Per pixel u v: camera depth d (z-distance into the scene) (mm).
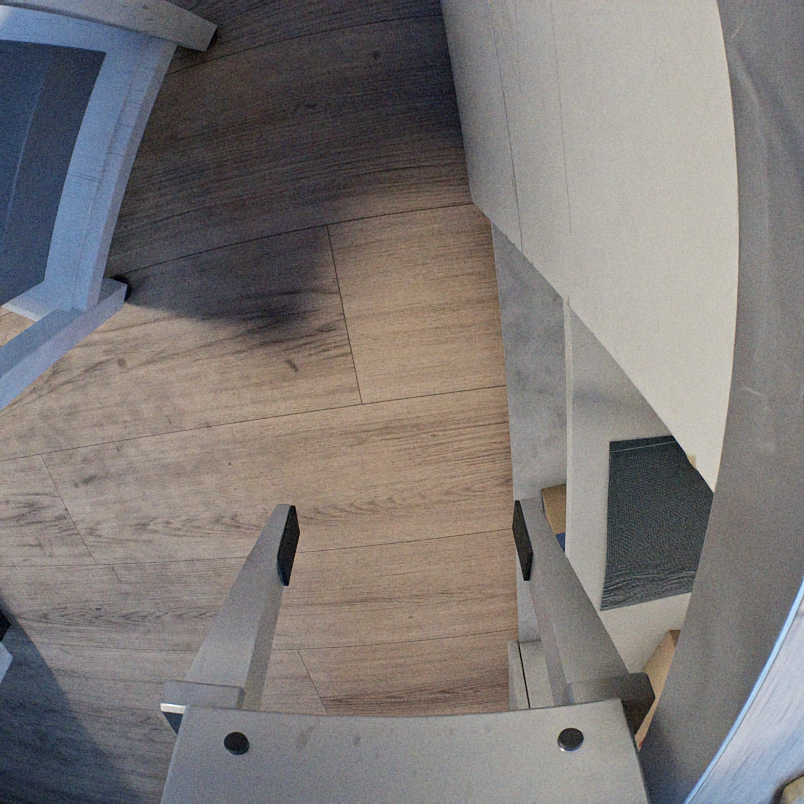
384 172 616
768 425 65
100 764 1406
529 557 202
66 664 1108
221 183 615
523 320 606
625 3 95
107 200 491
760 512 69
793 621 62
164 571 928
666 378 133
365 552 899
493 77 282
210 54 528
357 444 799
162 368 737
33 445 798
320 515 861
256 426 784
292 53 536
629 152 125
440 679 1074
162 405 765
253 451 804
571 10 130
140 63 419
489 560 910
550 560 195
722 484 81
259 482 831
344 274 679
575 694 141
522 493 720
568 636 164
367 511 858
